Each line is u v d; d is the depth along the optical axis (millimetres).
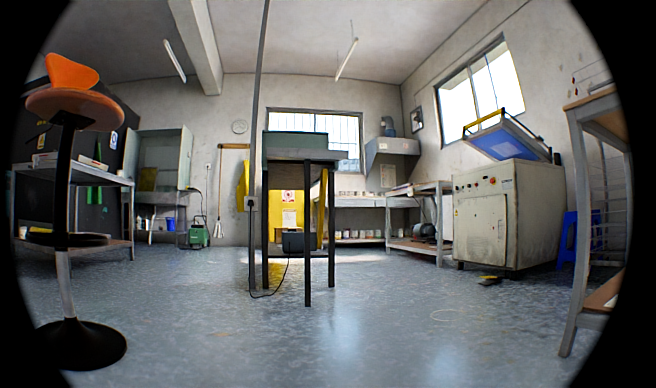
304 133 2215
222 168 4823
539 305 993
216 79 4399
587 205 519
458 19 3138
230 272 2343
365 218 5176
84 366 448
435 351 803
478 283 1672
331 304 1482
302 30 3776
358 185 5208
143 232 4459
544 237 1616
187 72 4738
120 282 1507
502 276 1756
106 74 4078
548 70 1918
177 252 3431
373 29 3702
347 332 1063
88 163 1708
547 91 1998
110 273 1694
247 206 1772
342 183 5160
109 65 3803
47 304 751
